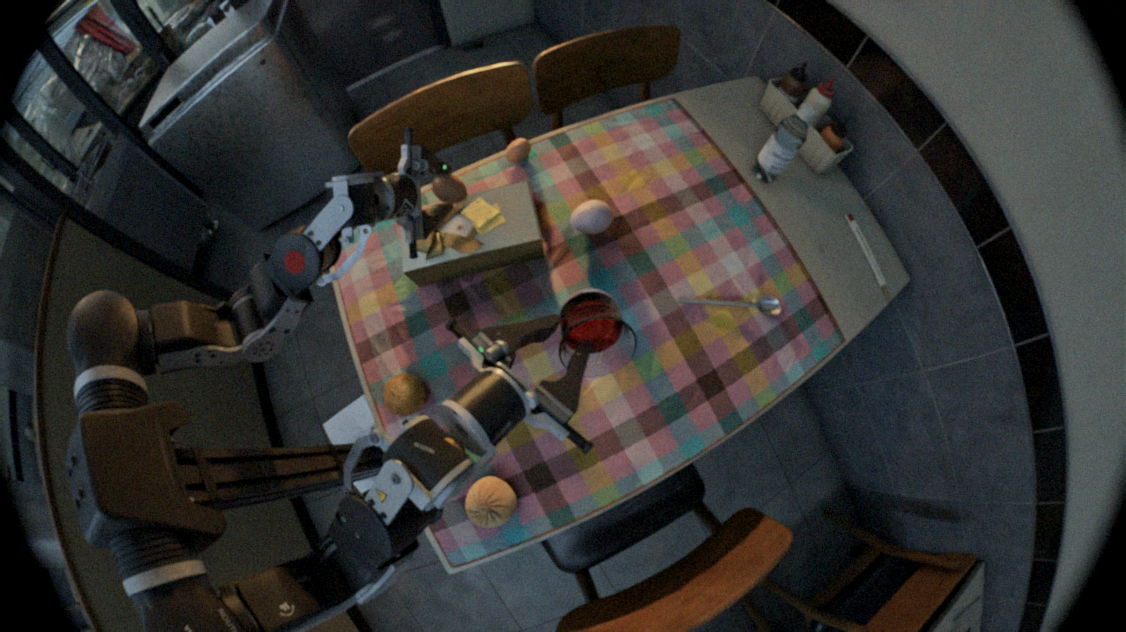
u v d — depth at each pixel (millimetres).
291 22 917
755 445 1237
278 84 931
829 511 1104
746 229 675
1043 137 177
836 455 1187
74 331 113
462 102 789
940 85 365
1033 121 187
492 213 588
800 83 646
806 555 1080
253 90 867
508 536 515
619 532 761
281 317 345
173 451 185
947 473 608
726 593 440
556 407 318
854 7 442
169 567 106
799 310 626
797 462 1208
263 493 304
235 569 598
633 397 583
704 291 636
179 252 1190
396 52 1913
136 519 101
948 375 590
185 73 653
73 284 334
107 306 161
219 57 668
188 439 698
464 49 1875
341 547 257
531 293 634
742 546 524
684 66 1095
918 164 512
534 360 601
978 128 326
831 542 1087
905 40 382
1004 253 360
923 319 645
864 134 619
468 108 811
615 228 671
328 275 352
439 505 232
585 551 747
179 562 121
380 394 581
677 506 778
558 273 645
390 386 552
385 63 1879
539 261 652
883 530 936
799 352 602
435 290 635
